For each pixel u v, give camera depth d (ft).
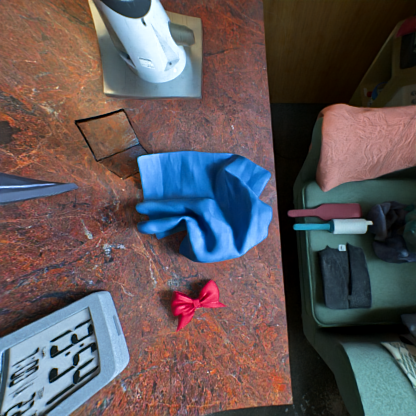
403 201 2.406
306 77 3.749
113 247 1.315
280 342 1.209
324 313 2.122
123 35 1.391
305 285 2.393
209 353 1.188
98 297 1.163
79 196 1.387
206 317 1.232
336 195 2.407
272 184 1.435
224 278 1.285
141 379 1.159
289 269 3.605
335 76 3.749
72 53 1.619
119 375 1.164
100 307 1.152
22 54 1.587
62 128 1.494
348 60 3.501
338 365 1.654
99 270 1.281
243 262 1.310
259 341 1.208
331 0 2.892
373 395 1.432
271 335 1.217
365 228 2.181
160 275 1.282
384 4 3.047
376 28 3.209
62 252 1.304
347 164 1.993
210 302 1.212
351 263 2.171
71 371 1.116
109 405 1.144
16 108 1.507
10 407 1.106
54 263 1.289
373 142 1.864
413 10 3.188
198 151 1.481
